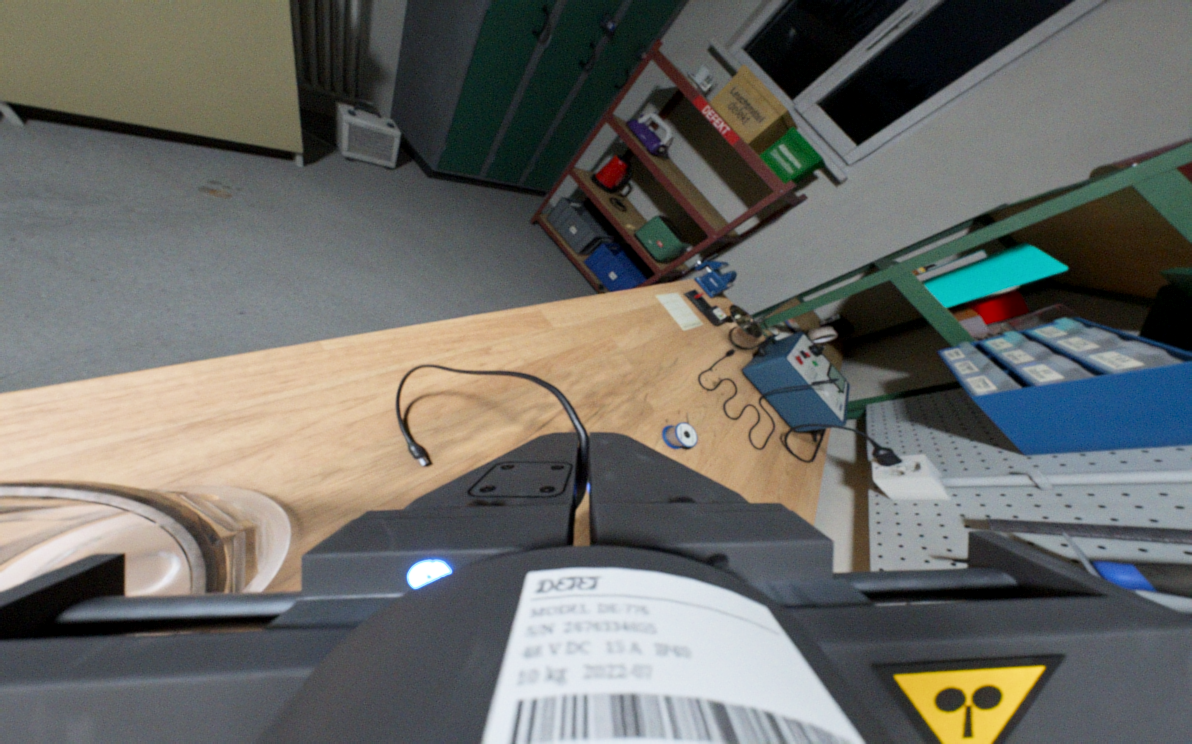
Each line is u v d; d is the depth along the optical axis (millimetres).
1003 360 594
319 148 1442
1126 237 697
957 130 1173
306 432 242
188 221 997
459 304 1423
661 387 534
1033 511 403
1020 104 1074
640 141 1524
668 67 1293
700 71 1404
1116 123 991
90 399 193
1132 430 415
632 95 1760
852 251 1499
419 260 1426
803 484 633
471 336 373
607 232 2156
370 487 246
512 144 1772
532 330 434
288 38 950
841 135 1369
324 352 277
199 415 215
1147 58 922
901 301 1474
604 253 1922
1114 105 981
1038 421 462
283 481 221
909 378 1008
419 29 1342
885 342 1473
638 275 2161
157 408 206
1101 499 381
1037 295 1192
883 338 1547
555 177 2206
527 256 1896
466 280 1522
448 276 1472
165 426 204
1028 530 359
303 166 1343
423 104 1524
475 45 1239
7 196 801
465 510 52
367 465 252
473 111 1489
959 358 702
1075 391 429
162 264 904
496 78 1393
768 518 51
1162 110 942
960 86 1141
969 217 1246
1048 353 558
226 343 892
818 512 626
